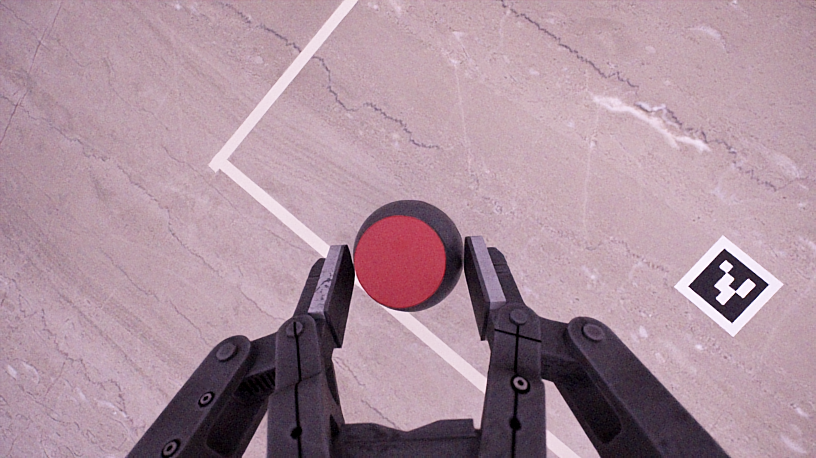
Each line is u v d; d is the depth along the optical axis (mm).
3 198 324
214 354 81
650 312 259
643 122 268
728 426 249
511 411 59
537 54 280
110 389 300
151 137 312
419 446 61
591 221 268
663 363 256
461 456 59
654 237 262
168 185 307
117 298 305
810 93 257
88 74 323
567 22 280
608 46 275
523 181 275
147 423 295
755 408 248
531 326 81
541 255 270
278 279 291
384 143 289
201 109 308
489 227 275
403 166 286
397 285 101
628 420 63
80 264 311
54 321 310
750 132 260
